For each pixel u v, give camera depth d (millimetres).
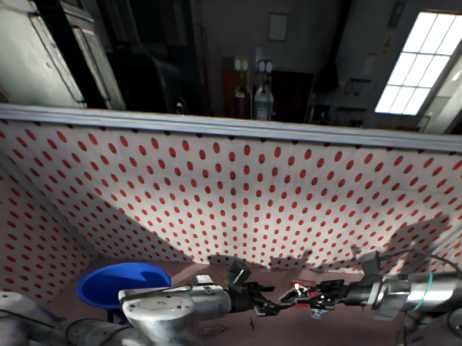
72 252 864
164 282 612
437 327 293
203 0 5389
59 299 801
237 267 305
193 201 698
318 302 403
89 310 772
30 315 349
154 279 625
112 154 576
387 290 318
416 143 501
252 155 560
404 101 7000
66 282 851
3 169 608
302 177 607
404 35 5728
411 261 918
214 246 894
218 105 7277
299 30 5741
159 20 3768
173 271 955
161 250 936
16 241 659
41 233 733
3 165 601
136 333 334
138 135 531
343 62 6229
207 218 760
